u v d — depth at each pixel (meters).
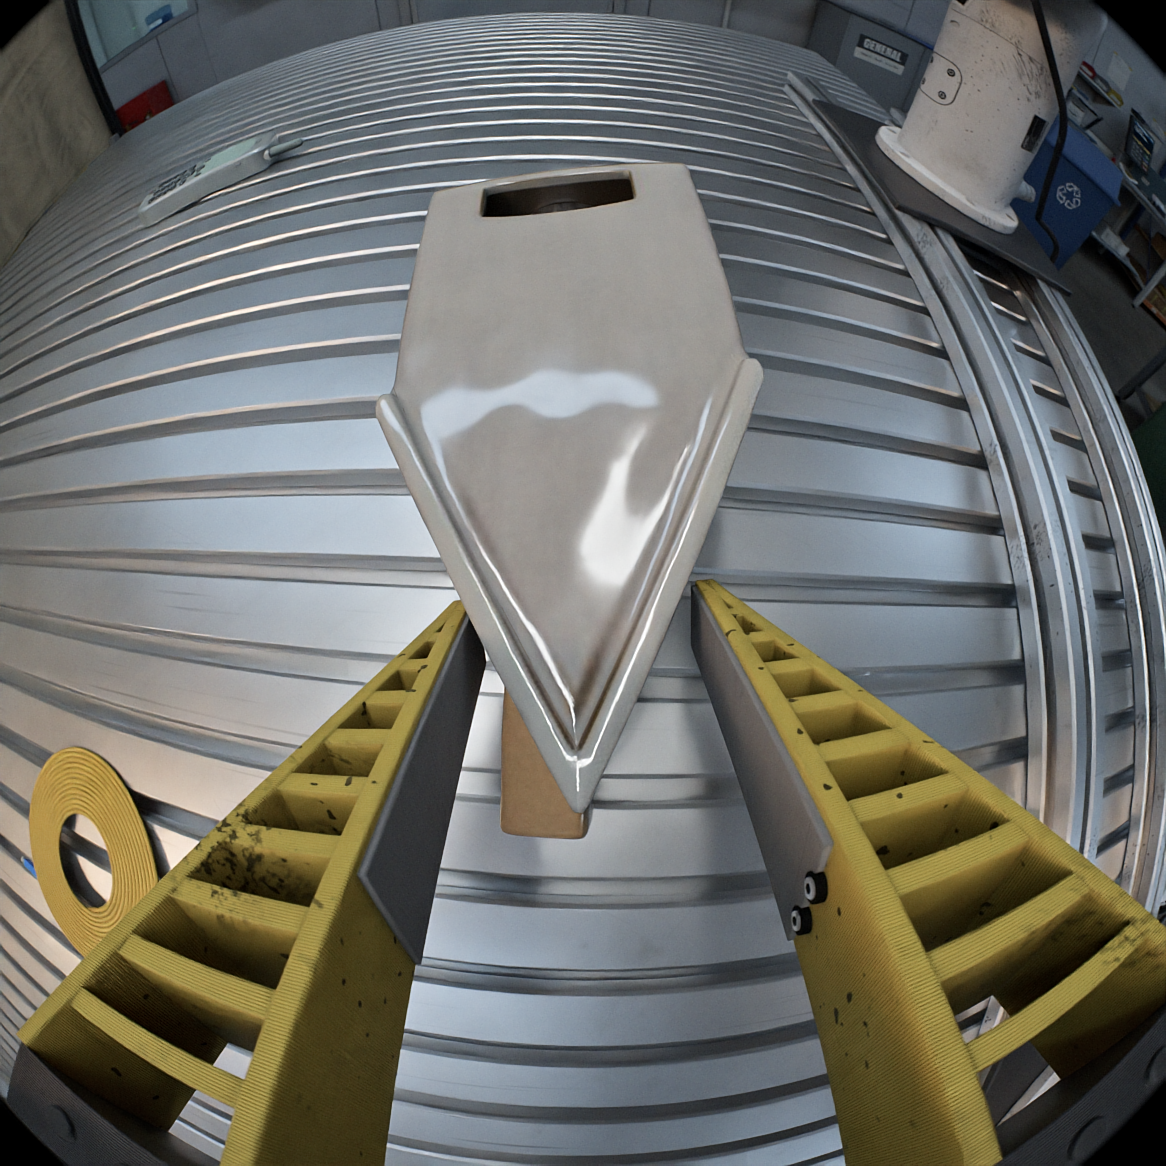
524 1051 0.129
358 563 0.177
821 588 0.184
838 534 0.178
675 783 0.164
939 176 0.209
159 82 1.091
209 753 0.151
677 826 0.149
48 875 0.114
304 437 0.186
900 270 0.235
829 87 0.356
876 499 0.184
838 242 0.234
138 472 0.183
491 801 0.151
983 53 0.097
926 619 0.169
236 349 0.202
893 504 0.185
